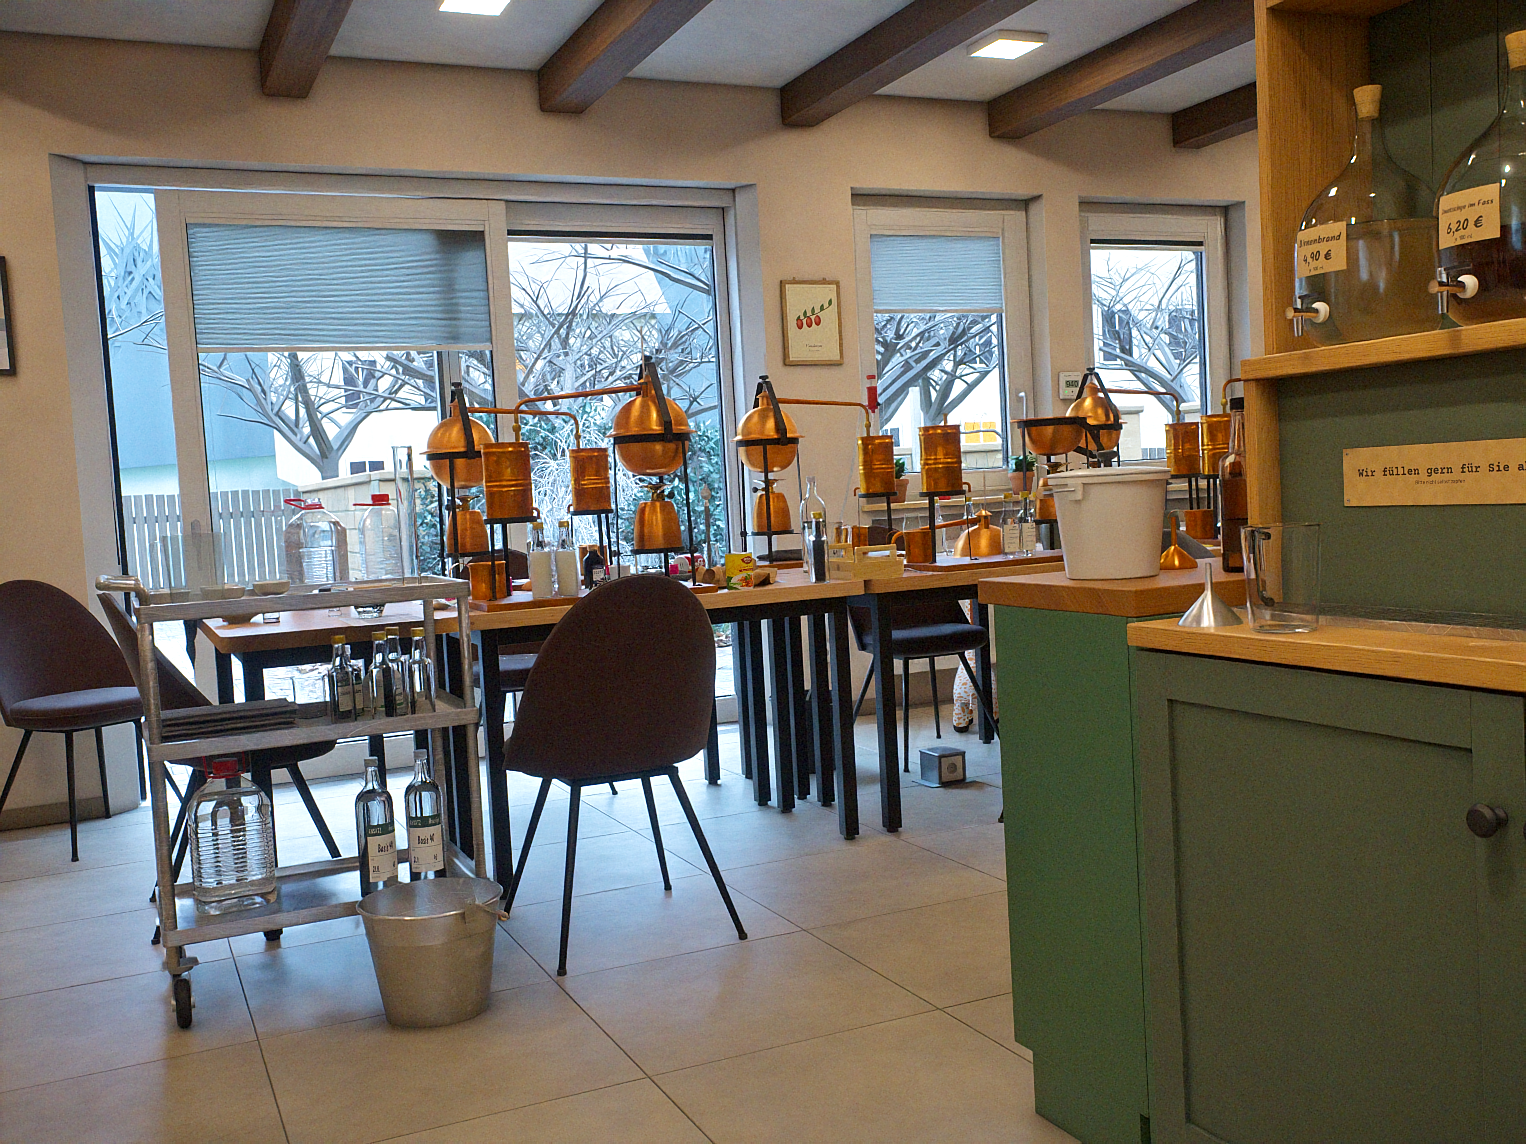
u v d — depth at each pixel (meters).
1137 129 6.916
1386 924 1.617
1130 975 2.099
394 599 3.114
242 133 5.265
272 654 3.521
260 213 5.431
